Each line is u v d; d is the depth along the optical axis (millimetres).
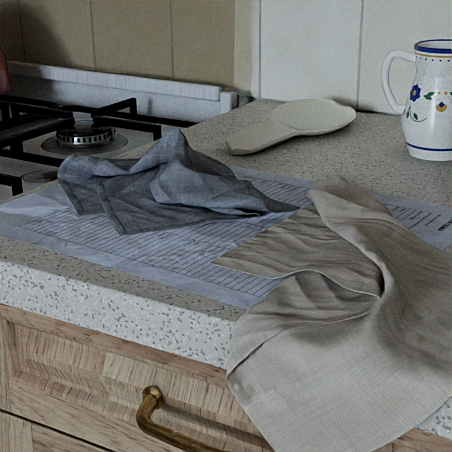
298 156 963
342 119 1088
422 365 528
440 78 909
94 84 1312
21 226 765
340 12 1134
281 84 1213
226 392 676
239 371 586
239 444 686
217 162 939
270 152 980
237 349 578
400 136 1036
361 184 866
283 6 1174
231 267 671
